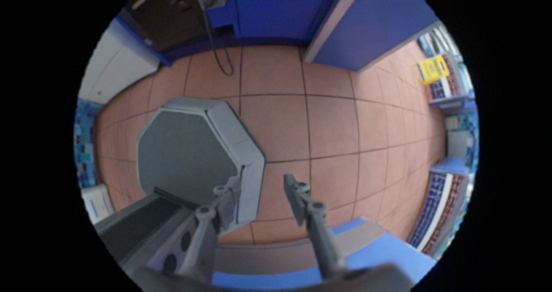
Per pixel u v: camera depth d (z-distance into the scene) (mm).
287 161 550
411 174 686
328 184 572
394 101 648
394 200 651
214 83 515
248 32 395
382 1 93
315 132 565
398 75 675
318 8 259
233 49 524
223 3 195
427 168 767
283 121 549
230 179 141
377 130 615
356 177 593
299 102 558
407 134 669
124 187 406
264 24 357
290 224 549
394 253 186
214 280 204
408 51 775
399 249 187
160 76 471
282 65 551
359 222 550
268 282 237
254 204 329
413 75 739
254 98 536
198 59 502
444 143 1017
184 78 494
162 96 477
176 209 212
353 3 160
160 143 249
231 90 524
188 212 224
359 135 595
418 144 705
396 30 181
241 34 401
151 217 137
